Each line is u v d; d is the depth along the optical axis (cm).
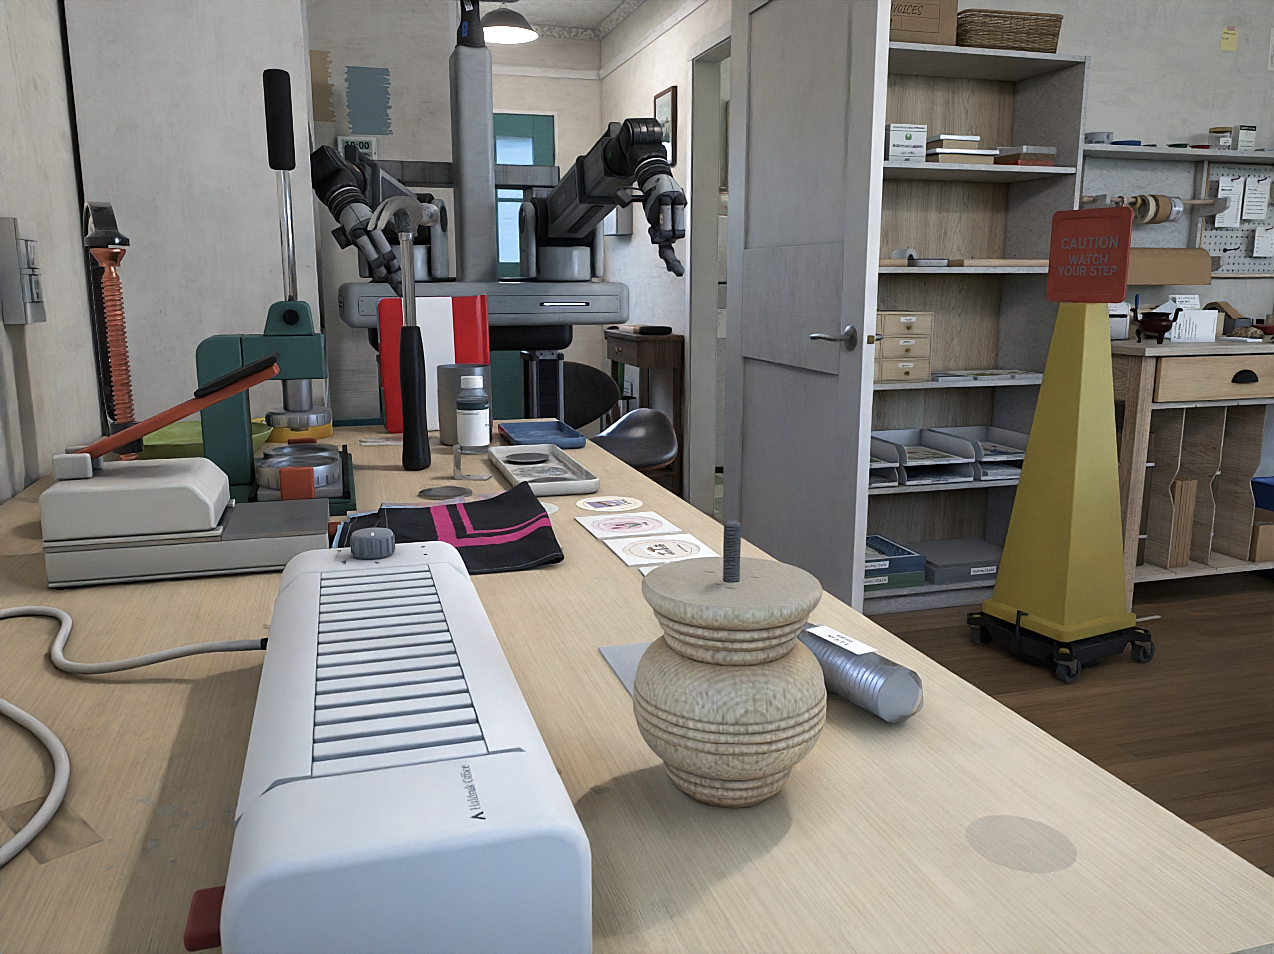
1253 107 379.2
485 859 30.0
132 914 37.1
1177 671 286.2
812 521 284.2
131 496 75.8
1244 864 40.3
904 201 343.5
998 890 38.6
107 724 52.9
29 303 111.9
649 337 456.2
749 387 322.6
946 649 303.2
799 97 277.3
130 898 38.1
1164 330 320.0
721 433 569.3
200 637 65.7
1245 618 330.6
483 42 212.5
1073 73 320.2
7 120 116.3
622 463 127.0
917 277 350.4
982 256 356.2
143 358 152.3
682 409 471.1
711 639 41.9
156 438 139.3
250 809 32.2
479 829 30.1
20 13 123.8
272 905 28.4
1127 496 318.4
